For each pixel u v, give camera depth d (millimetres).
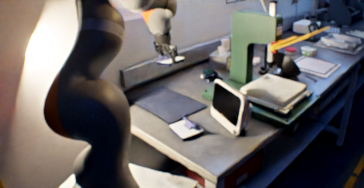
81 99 697
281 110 1156
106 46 772
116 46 797
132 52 1496
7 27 891
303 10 2740
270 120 1165
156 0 1088
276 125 1150
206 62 1885
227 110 1139
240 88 1429
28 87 997
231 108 1113
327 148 2330
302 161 2209
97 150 741
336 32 2524
